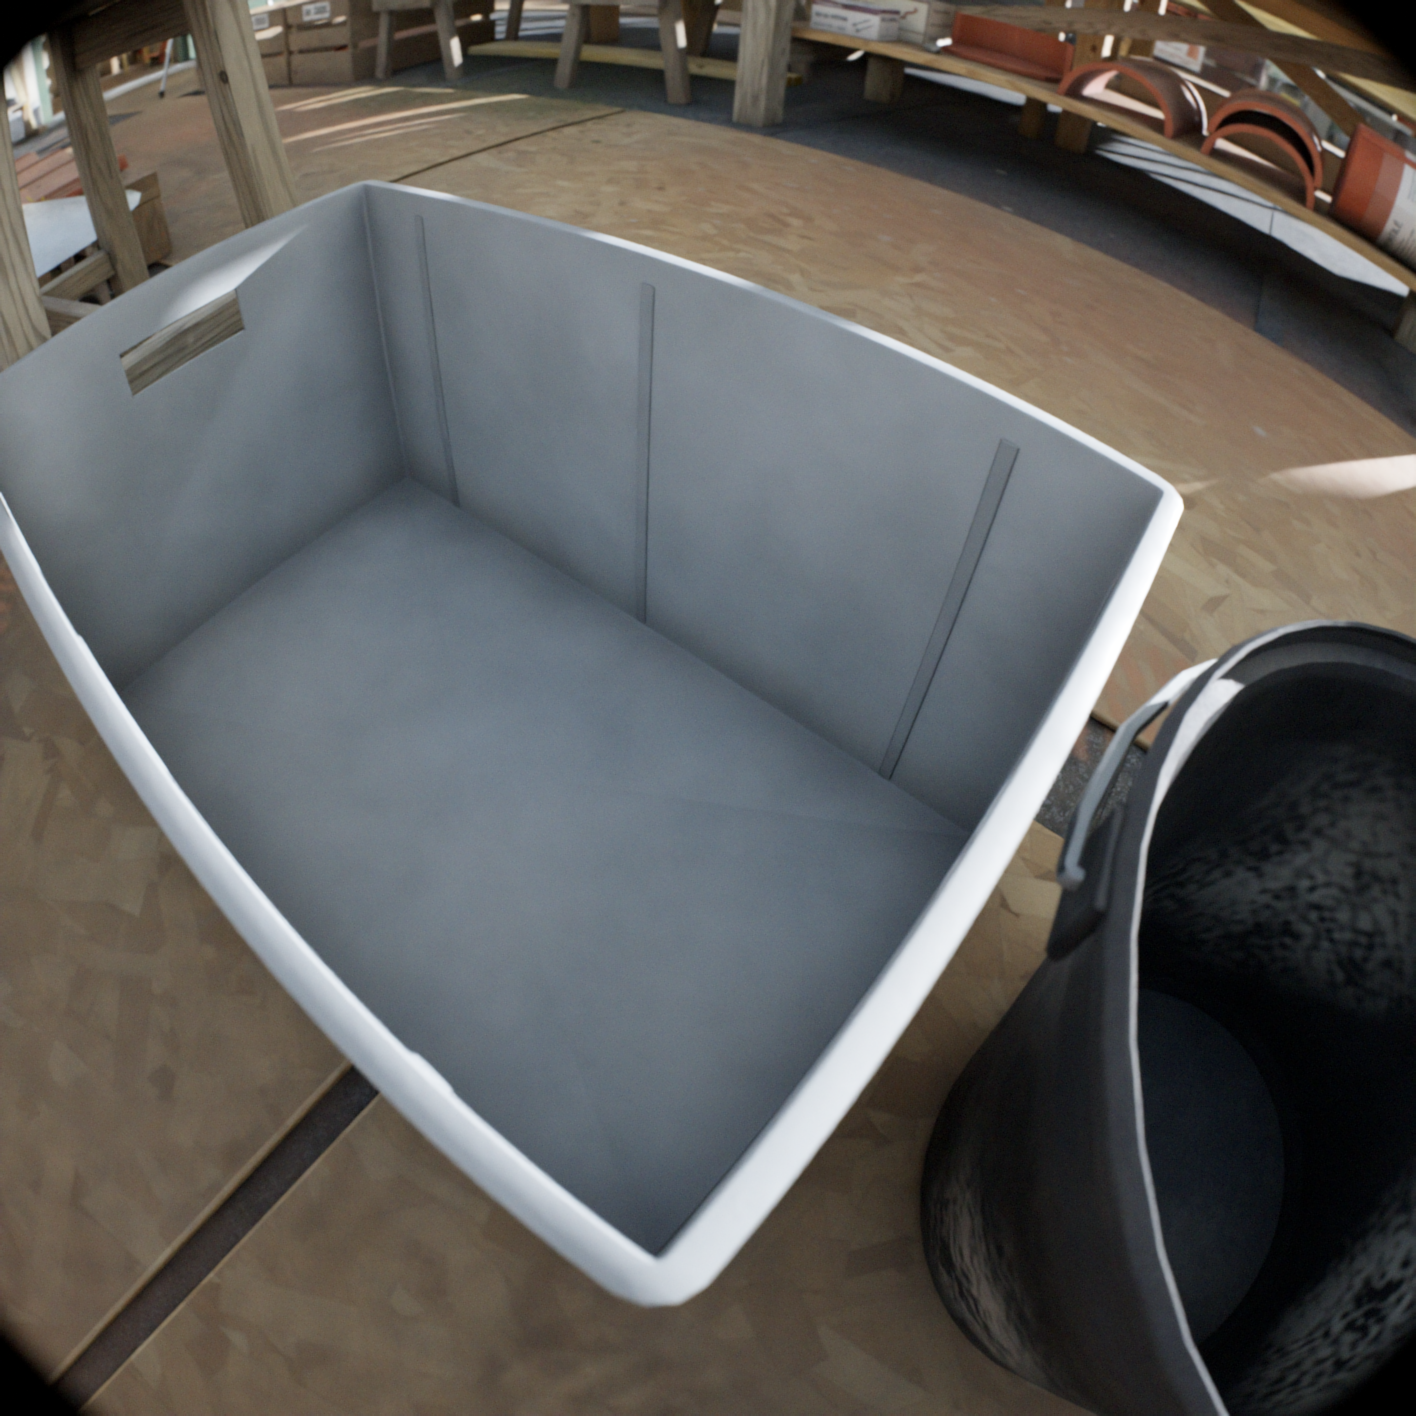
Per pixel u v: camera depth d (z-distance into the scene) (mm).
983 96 1932
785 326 318
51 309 475
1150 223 1280
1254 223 1547
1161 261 1129
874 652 407
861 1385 274
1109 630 213
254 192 423
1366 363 1059
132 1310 255
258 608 511
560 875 417
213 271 365
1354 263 1617
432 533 560
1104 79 1180
